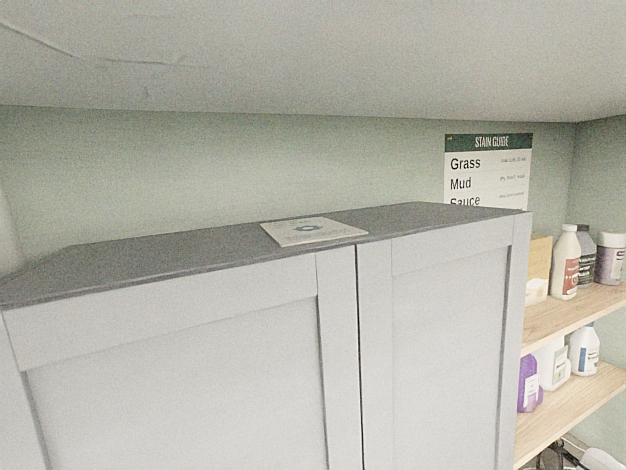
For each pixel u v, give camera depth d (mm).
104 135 487
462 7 247
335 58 336
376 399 428
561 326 766
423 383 482
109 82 364
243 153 590
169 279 281
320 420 398
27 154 451
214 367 321
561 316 814
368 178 729
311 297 362
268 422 363
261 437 361
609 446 1155
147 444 303
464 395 538
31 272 335
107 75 342
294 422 380
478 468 596
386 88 472
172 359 300
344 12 241
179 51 292
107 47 276
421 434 500
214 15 233
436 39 303
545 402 931
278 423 369
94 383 273
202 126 549
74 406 269
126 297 267
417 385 476
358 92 486
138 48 280
